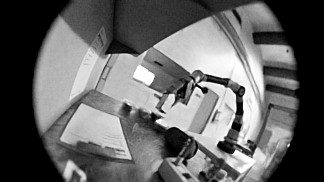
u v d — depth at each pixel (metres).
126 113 0.637
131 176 0.185
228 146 0.597
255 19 4.422
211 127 4.057
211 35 3.129
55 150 0.101
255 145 0.466
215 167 0.155
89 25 0.175
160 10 0.206
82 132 0.224
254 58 5.713
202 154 2.668
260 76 7.172
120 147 0.275
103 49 0.475
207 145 0.612
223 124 4.563
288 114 8.007
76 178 0.055
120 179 0.158
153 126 0.622
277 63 6.174
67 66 0.171
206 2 0.131
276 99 11.004
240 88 0.519
